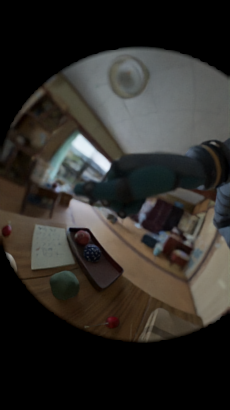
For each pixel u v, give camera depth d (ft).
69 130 3.122
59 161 3.652
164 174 0.178
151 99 2.041
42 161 1.390
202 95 0.904
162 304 0.252
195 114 1.812
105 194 0.189
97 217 6.127
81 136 4.307
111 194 0.189
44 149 2.247
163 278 2.502
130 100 2.363
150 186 0.180
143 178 0.176
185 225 6.323
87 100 2.436
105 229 5.070
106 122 4.565
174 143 4.128
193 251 4.161
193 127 2.456
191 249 4.465
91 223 4.588
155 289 1.717
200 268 2.381
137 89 1.198
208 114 1.447
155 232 10.491
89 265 0.418
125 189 0.179
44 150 2.307
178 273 3.148
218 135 1.911
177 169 0.183
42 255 0.181
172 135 3.645
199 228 5.745
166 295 1.438
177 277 2.737
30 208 1.336
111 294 0.263
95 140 5.240
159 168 0.180
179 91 1.211
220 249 1.986
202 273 1.998
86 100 2.426
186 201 11.941
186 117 2.193
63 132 2.847
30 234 0.196
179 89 1.129
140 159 0.194
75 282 0.178
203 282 1.495
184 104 1.659
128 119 3.778
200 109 1.475
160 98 1.848
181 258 3.820
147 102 2.266
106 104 2.822
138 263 3.206
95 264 0.468
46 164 1.569
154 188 0.183
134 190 0.182
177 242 5.155
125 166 0.202
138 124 3.946
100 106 3.011
